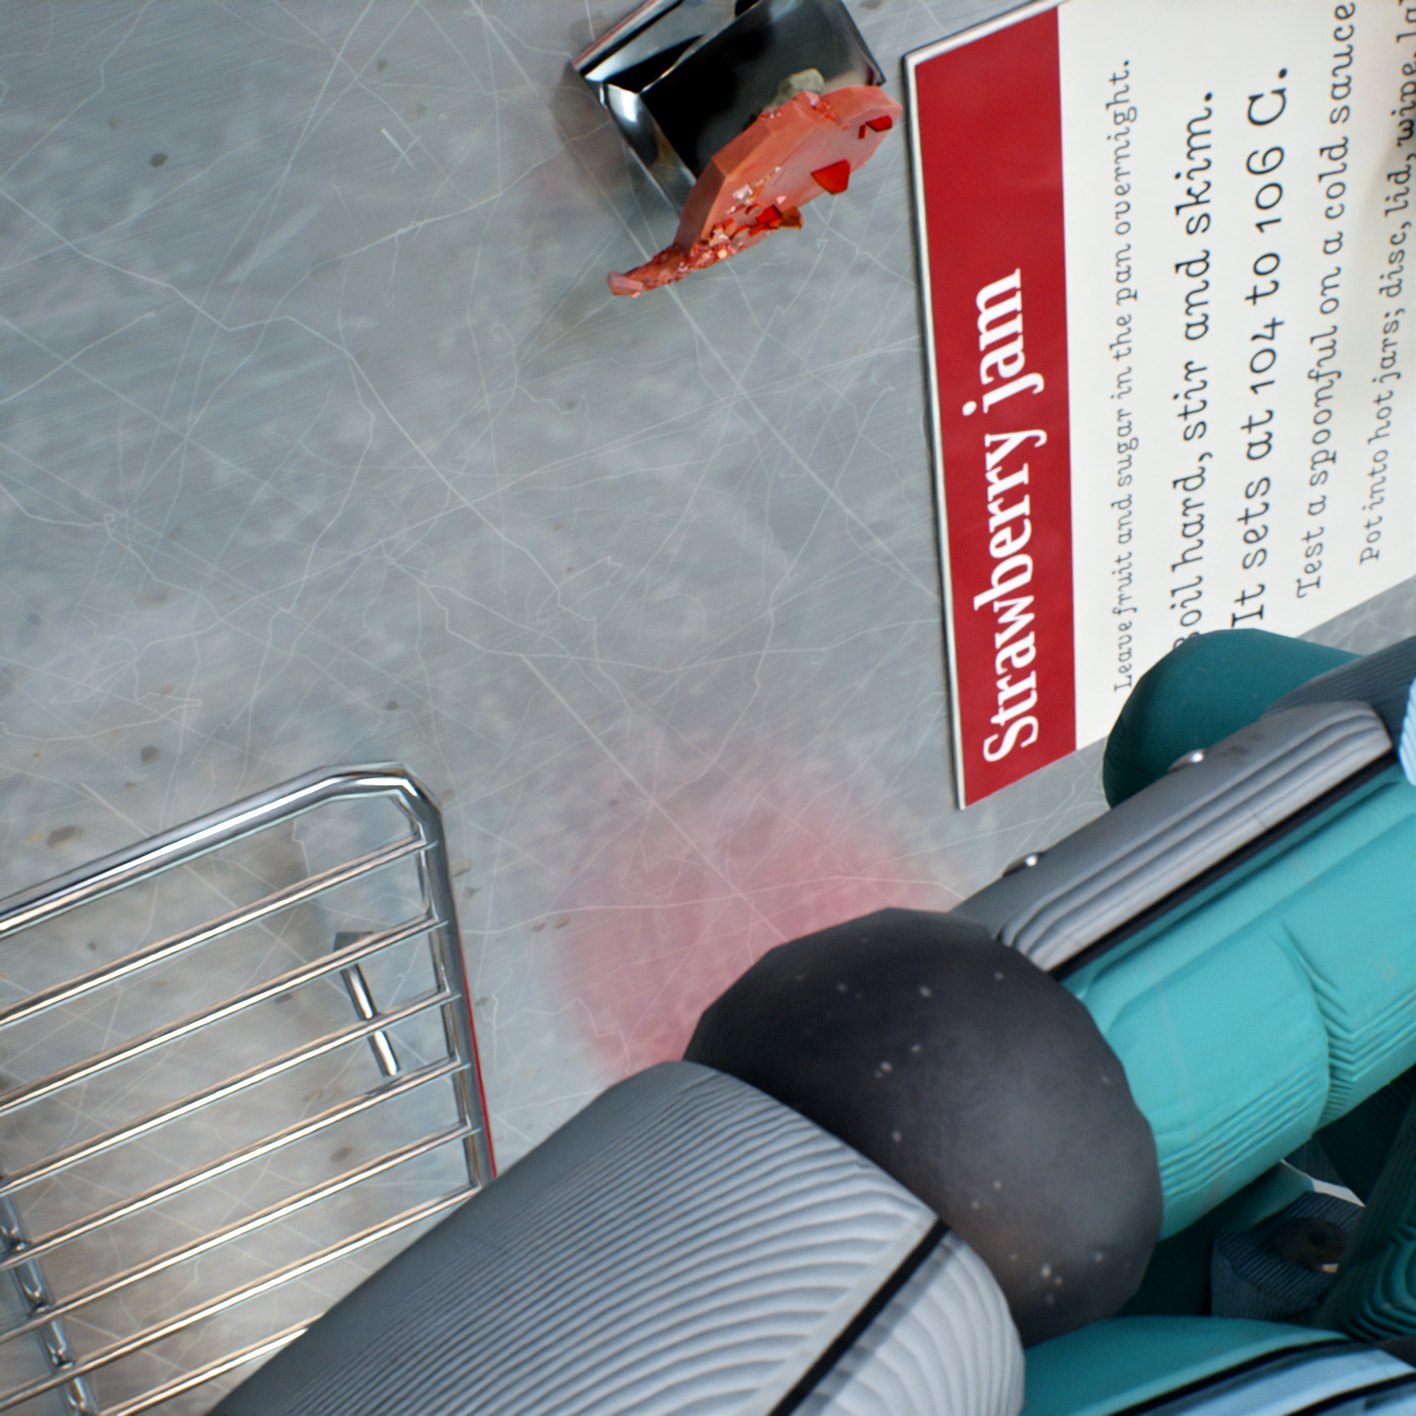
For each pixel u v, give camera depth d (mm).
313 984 415
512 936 431
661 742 418
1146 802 135
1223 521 449
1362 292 429
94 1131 412
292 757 382
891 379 392
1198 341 417
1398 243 426
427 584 374
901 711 442
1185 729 190
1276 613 473
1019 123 370
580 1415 108
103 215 311
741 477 390
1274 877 130
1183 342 415
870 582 418
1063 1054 123
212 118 310
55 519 335
